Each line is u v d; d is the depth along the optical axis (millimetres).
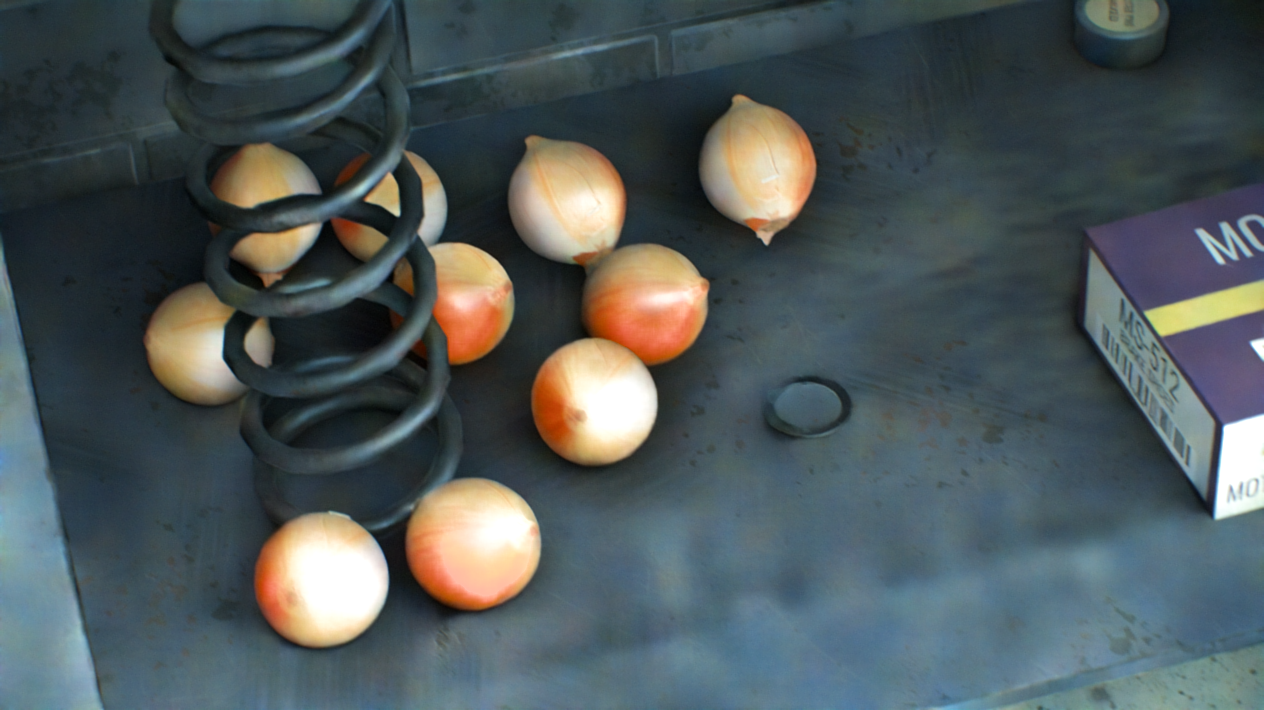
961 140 2271
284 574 1879
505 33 2353
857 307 2142
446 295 2060
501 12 2340
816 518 1996
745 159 2155
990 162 2251
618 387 1987
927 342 2113
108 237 2232
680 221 2217
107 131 2313
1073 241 2183
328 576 1877
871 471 2025
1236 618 1918
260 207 1818
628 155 2275
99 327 2161
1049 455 2029
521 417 2076
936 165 2251
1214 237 2056
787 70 2341
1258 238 2053
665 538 1989
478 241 2211
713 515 2002
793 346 2116
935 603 1937
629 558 1977
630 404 1990
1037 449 2033
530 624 1939
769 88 2326
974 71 2330
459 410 2084
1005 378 2084
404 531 2003
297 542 1887
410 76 2361
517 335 2136
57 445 2076
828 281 2163
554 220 2136
